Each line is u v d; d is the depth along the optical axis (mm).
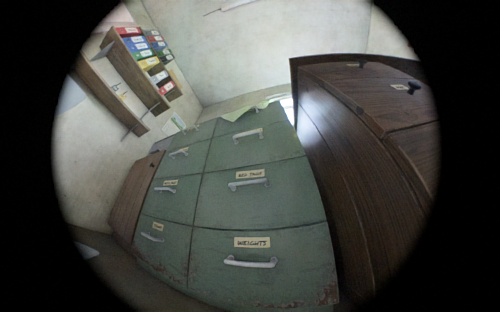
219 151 466
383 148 92
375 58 215
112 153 579
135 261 261
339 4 604
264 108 568
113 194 527
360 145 139
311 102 302
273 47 1334
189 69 1564
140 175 587
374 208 107
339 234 211
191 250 244
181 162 509
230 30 1131
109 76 503
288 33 1136
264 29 1120
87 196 332
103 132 511
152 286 160
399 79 127
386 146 88
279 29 1102
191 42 1209
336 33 975
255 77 1759
